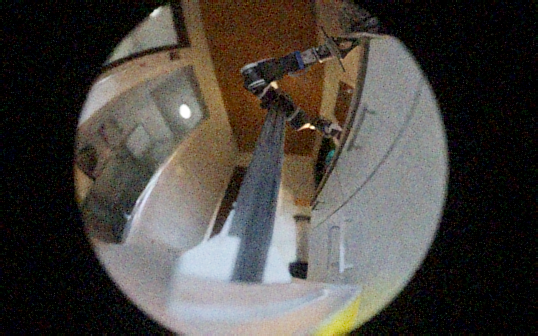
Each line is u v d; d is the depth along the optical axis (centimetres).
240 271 13.2
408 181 8.0
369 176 18.1
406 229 6.6
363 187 19.9
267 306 6.2
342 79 75.2
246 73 30.0
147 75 53.8
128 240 46.8
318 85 140.1
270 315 5.4
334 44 19.9
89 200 43.0
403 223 7.4
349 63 57.5
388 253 8.1
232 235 17.3
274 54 119.0
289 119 58.6
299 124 59.2
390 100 10.3
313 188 199.7
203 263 10.7
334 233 29.8
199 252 14.9
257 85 32.0
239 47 115.4
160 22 55.8
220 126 194.8
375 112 14.6
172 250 17.4
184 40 72.9
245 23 85.0
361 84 17.1
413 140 7.1
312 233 54.3
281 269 15.8
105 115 44.6
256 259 14.8
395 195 10.3
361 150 21.5
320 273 29.3
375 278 7.9
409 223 6.4
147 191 77.8
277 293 9.7
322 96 149.5
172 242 97.6
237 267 12.7
